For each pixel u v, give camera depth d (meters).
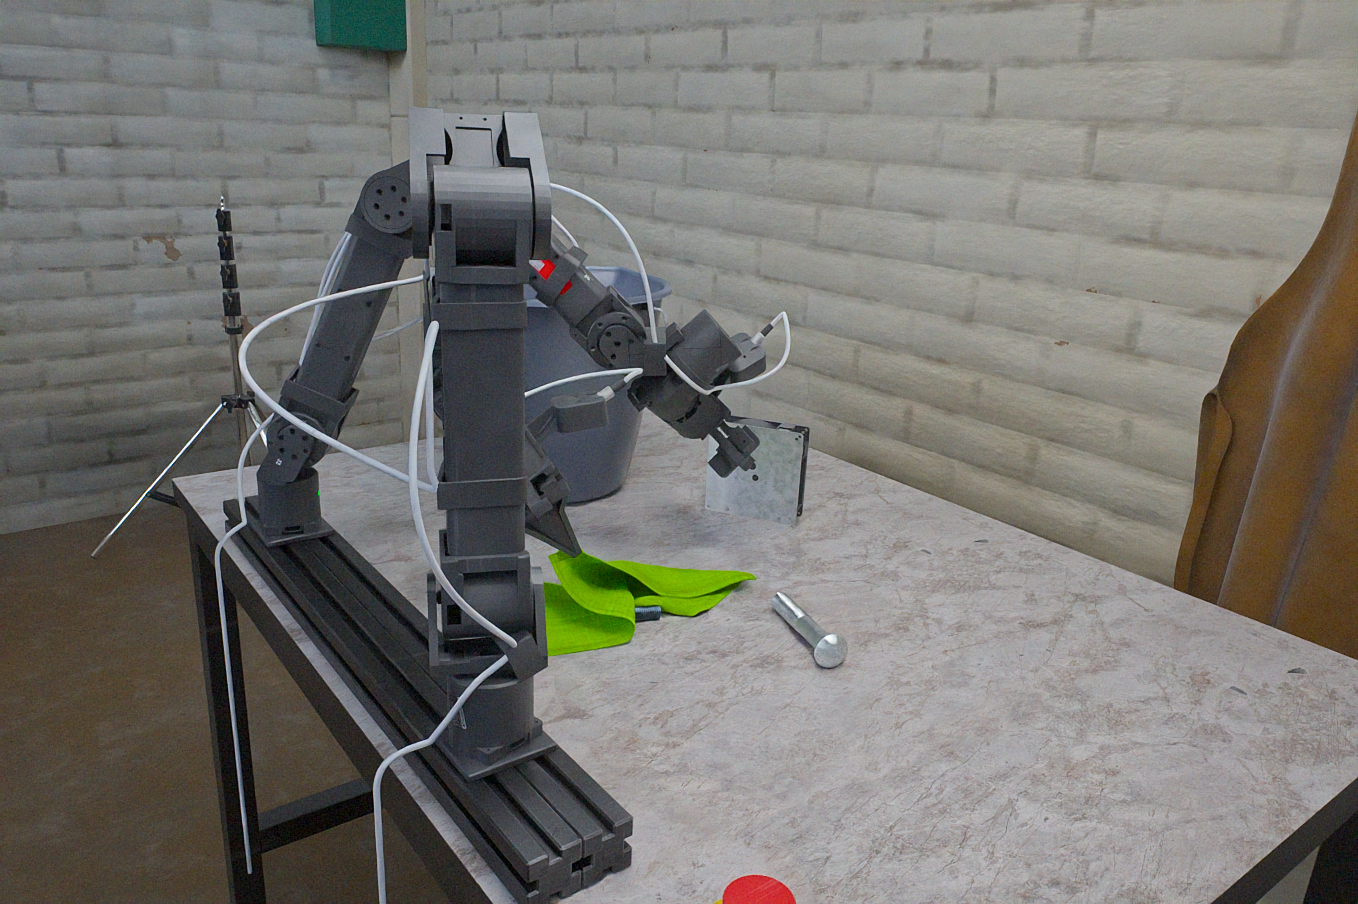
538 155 0.645
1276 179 1.347
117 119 2.849
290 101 3.121
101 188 2.867
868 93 1.857
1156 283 1.491
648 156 2.385
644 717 0.841
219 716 1.392
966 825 0.728
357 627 0.892
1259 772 0.807
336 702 0.852
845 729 0.838
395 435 3.651
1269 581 1.314
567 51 2.576
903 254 1.849
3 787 1.880
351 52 3.196
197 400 3.192
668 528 1.235
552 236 0.996
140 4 2.808
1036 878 0.679
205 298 3.122
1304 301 1.301
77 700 2.161
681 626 0.996
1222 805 0.764
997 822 0.733
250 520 1.081
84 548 2.885
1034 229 1.640
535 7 2.662
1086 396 1.613
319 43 3.094
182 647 2.390
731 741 0.814
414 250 0.618
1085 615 1.061
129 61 2.828
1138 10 1.451
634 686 0.886
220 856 1.735
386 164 3.362
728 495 1.284
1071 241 1.590
